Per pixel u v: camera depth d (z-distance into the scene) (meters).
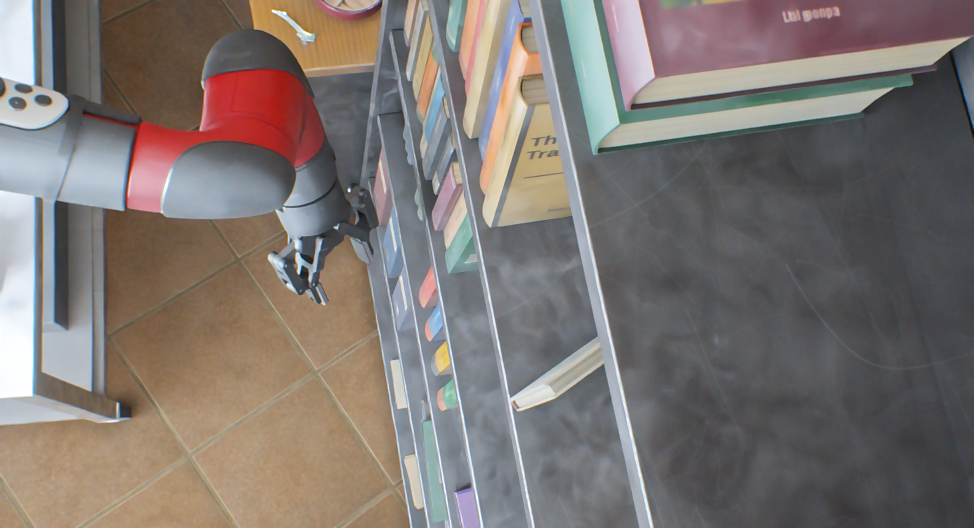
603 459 0.863
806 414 0.565
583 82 0.562
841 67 0.538
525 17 0.696
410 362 1.750
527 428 0.856
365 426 2.142
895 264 0.597
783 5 0.505
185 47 2.249
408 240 1.468
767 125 0.598
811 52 0.502
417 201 1.465
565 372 0.730
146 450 2.050
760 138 0.598
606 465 0.862
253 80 0.882
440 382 1.431
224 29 2.275
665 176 0.581
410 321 1.668
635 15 0.492
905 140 0.616
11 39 1.503
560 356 0.875
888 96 0.621
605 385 0.878
